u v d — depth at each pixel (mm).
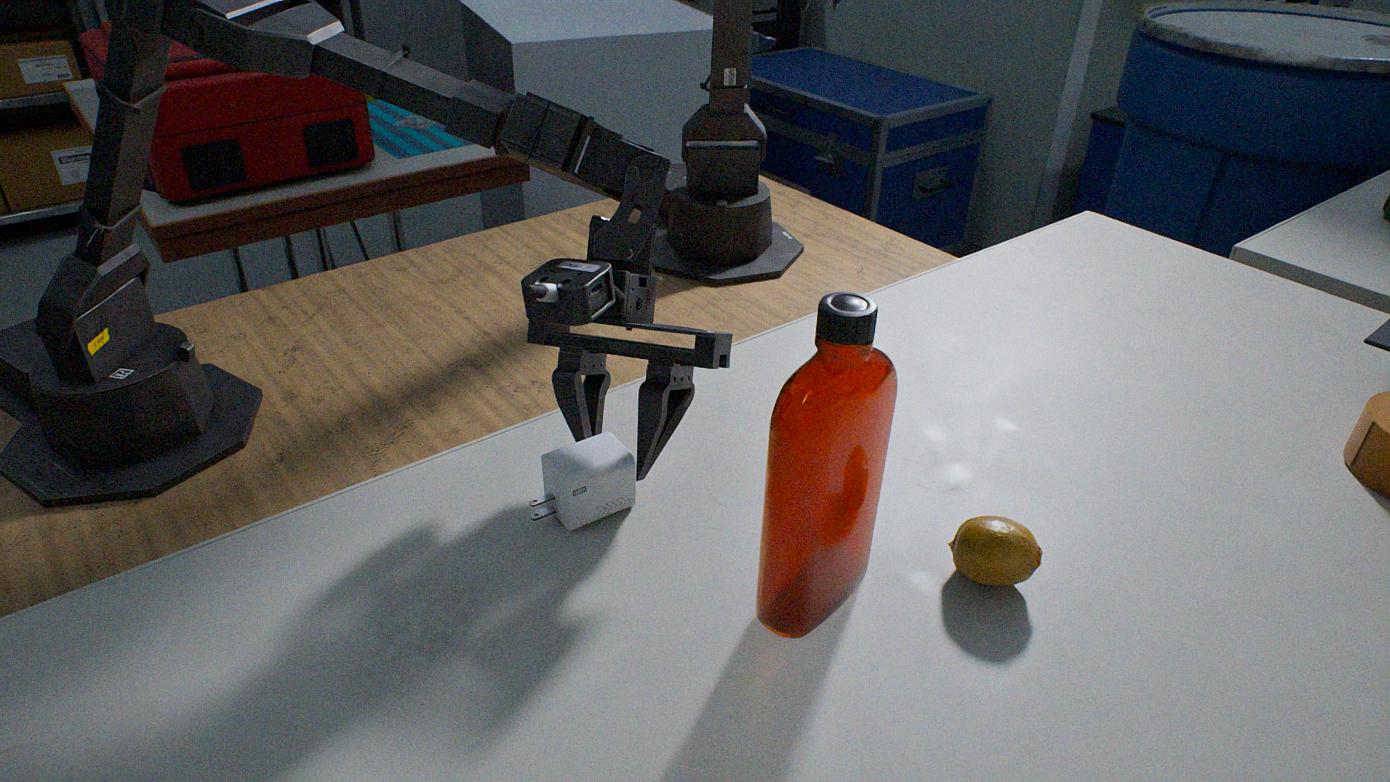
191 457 775
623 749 490
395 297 1056
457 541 628
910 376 823
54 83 3018
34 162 3095
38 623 557
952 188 2780
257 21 585
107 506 732
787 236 1203
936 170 2685
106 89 623
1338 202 1231
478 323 1005
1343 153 1566
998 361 849
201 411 810
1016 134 2854
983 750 492
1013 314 930
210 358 933
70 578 663
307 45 590
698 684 528
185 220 1476
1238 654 552
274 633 554
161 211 1503
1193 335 899
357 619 565
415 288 1076
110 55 615
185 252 1500
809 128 2680
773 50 3344
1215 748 495
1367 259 1067
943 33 2953
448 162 1730
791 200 1341
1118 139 2673
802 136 2712
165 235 1467
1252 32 1769
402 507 658
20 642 544
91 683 520
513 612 573
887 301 950
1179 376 831
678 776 476
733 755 488
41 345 844
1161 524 654
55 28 3174
